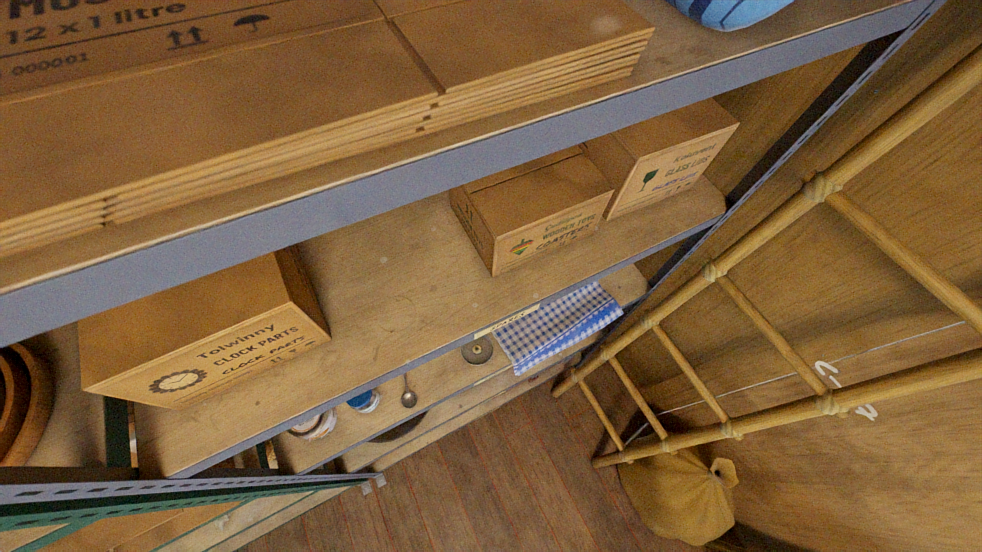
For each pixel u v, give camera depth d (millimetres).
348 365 605
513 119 284
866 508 1047
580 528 1666
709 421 1531
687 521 1368
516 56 270
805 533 1296
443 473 1739
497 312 665
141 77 235
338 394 583
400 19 284
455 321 652
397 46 267
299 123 224
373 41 268
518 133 286
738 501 1569
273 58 252
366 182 253
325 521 1625
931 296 736
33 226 188
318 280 675
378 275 687
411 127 259
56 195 189
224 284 489
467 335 643
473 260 714
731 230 1082
